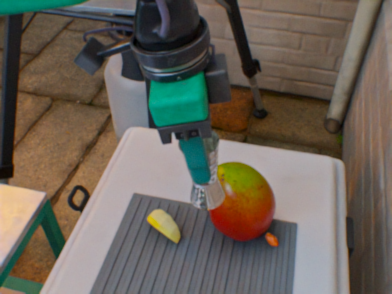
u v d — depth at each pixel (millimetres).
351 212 1200
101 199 749
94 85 1966
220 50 1846
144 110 1240
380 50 1251
